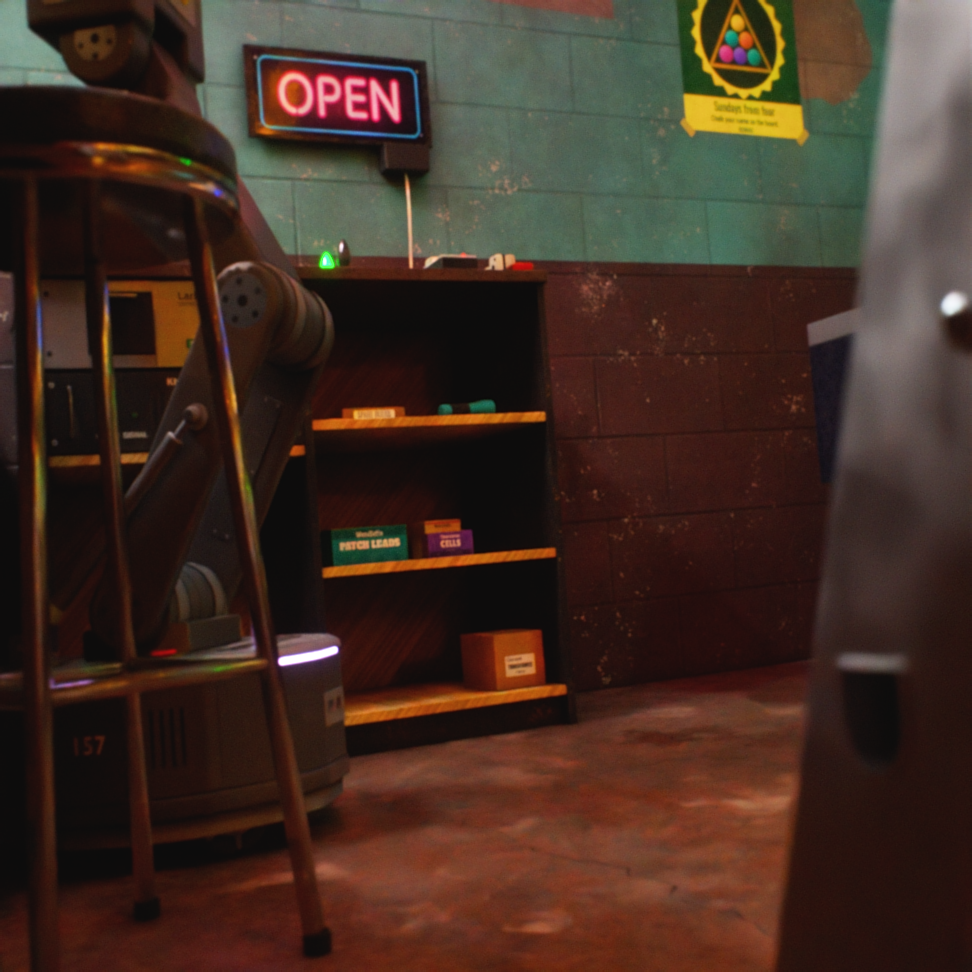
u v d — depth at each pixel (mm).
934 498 387
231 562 1946
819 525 3591
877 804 420
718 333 3495
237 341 1689
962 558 377
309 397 1946
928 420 388
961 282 371
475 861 1511
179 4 1914
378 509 3020
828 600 440
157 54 1819
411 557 3046
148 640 1706
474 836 1649
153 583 1695
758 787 1803
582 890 1338
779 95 3651
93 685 1058
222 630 1852
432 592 3061
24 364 1058
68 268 1358
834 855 444
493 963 1122
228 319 1691
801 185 3661
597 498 3291
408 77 3123
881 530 411
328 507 2967
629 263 3390
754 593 3477
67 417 2264
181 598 1761
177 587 1762
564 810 1764
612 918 1227
